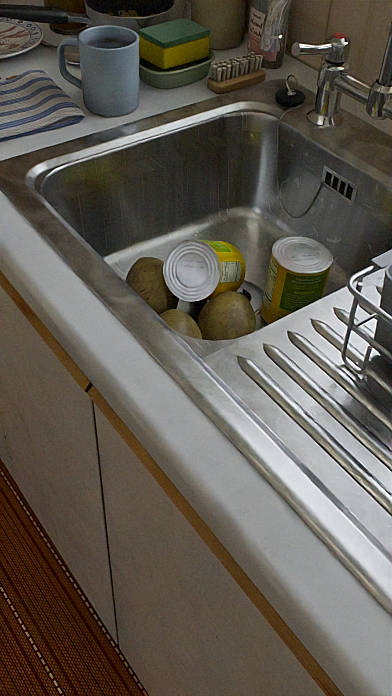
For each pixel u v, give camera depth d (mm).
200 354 651
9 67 1063
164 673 991
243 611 618
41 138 915
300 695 585
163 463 584
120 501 814
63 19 1049
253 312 857
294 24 1098
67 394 817
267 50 709
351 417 600
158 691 1080
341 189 939
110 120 956
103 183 926
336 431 592
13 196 810
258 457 560
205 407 596
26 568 1453
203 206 1059
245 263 928
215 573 639
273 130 999
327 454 575
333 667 466
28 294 719
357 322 628
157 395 608
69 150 891
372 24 977
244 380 630
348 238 955
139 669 1137
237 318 832
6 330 947
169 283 863
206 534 610
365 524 530
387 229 893
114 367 630
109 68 910
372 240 921
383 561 501
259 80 1051
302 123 965
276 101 1008
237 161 1040
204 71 1045
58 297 694
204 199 1052
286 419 599
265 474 550
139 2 1142
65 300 692
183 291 858
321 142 940
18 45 1098
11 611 1388
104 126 944
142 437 602
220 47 1131
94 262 731
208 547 626
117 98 942
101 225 963
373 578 490
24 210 791
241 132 1012
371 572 493
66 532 1187
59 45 942
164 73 1001
